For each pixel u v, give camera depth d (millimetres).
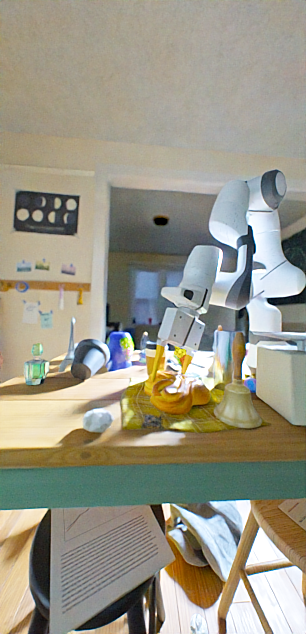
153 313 5495
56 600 315
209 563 675
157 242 4564
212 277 480
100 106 1628
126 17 1139
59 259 1886
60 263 1886
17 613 587
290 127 1759
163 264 5413
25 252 1865
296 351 378
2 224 1855
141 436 295
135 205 3067
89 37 1225
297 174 2088
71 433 297
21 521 846
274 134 1830
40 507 304
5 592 630
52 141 1907
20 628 559
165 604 614
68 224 1898
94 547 388
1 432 295
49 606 312
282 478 333
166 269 5531
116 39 1230
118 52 1291
